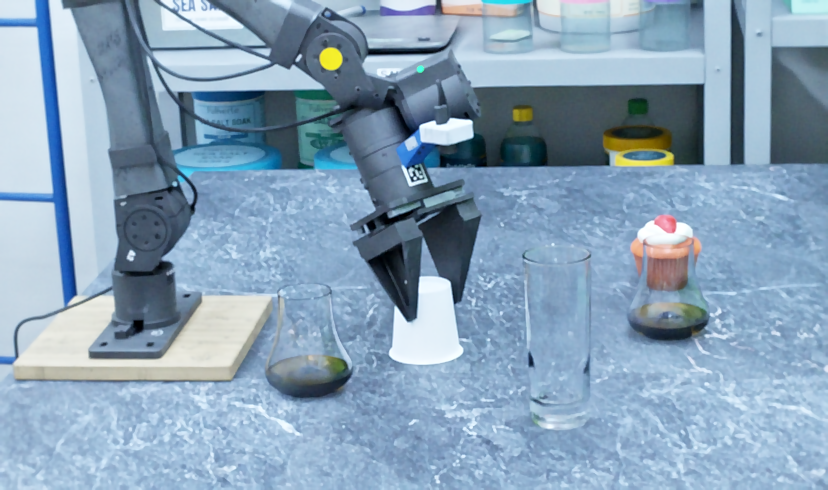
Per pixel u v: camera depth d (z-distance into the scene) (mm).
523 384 1772
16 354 1952
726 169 2531
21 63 3180
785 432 1631
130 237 1855
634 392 1740
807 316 1929
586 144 3109
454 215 1833
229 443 1657
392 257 1822
